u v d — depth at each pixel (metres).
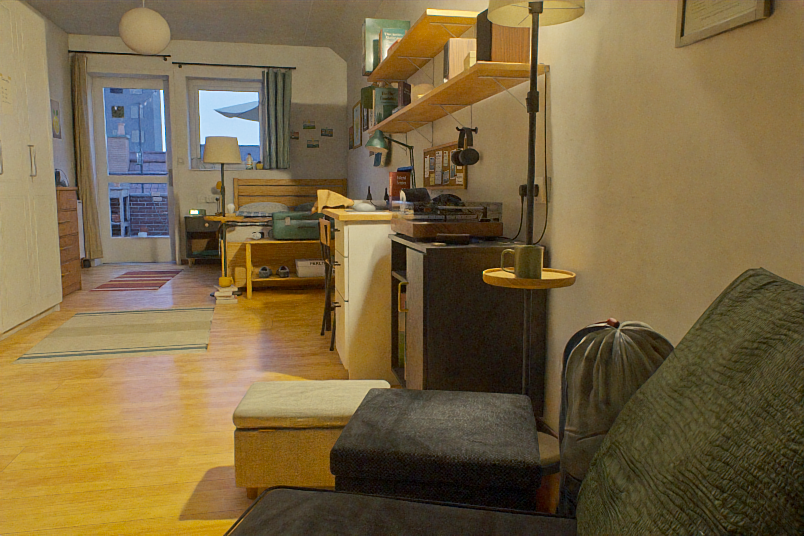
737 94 1.240
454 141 3.069
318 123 7.346
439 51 3.320
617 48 1.657
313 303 4.739
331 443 1.697
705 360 0.678
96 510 1.682
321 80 7.299
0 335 3.565
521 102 2.290
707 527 0.515
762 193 1.182
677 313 1.434
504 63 2.019
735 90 1.245
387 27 3.983
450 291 2.021
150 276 6.178
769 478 0.488
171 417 2.362
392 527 0.882
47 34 6.115
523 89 2.270
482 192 2.730
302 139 7.331
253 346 3.431
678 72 1.415
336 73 7.323
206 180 7.173
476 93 2.509
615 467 0.714
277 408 1.697
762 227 1.184
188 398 2.576
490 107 2.610
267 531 0.873
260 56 7.139
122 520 1.630
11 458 2.009
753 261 1.207
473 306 2.042
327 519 0.903
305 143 7.342
